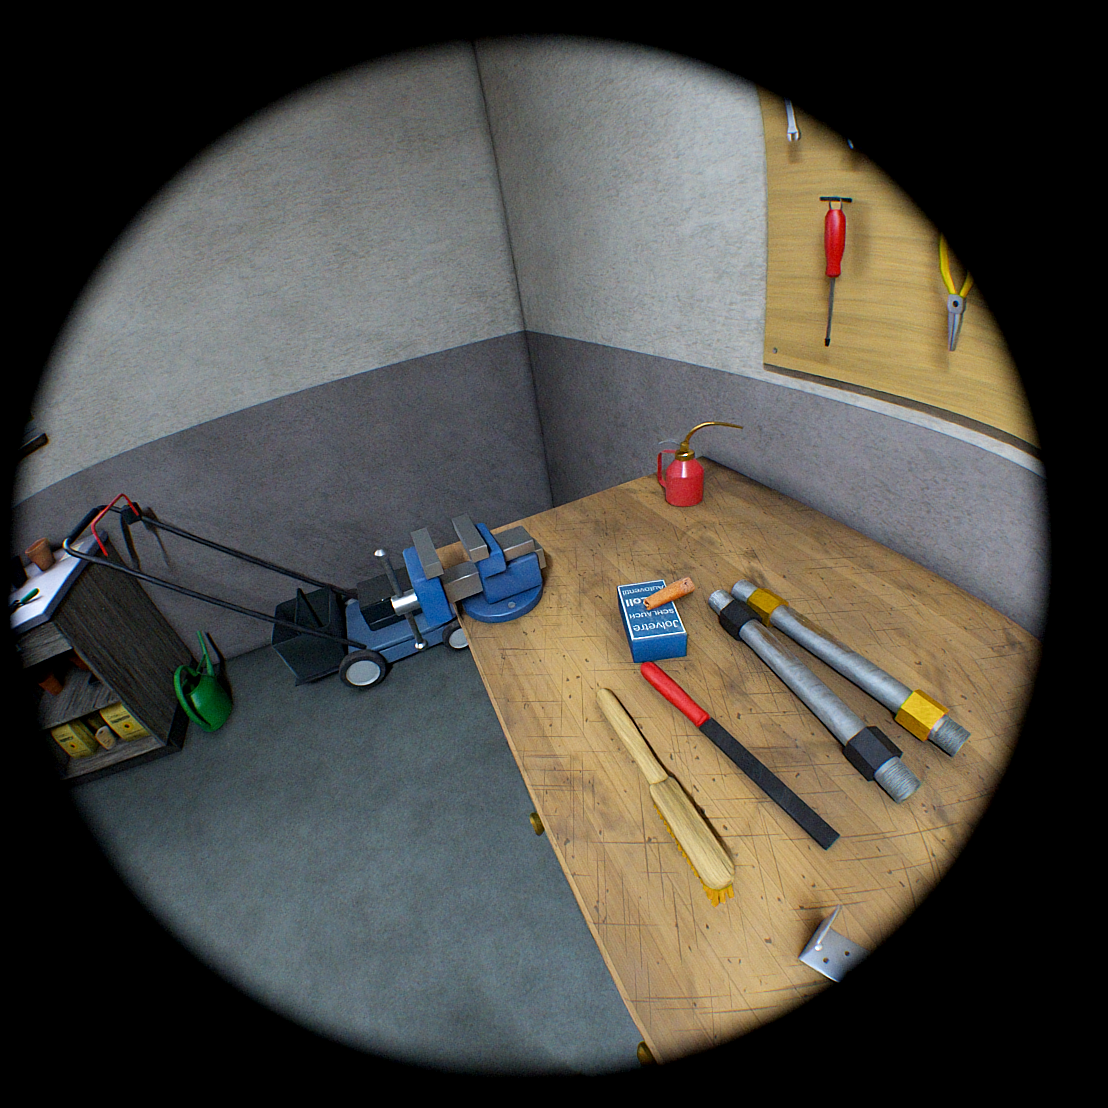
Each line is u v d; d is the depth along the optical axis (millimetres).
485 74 1382
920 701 459
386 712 1763
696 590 742
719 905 383
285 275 1555
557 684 634
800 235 661
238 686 2017
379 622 1924
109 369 1456
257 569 2043
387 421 1953
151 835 1417
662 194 928
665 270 1024
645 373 1257
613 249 1175
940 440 595
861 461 738
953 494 601
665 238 979
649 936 374
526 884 1179
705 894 393
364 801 1460
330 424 1872
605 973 972
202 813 1485
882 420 674
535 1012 922
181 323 1493
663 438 1289
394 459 2043
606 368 1446
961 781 408
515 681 651
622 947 370
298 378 1743
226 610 2075
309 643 1793
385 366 1844
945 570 650
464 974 1013
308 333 1680
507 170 1552
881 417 674
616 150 995
